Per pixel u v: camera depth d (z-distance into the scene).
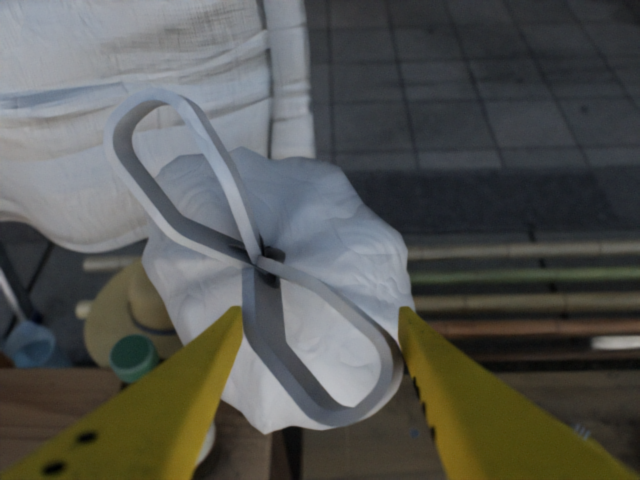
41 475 0.078
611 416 0.575
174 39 0.303
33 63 0.300
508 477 0.078
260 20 0.310
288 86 0.376
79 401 0.566
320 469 0.546
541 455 0.083
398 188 1.683
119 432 0.090
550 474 0.078
